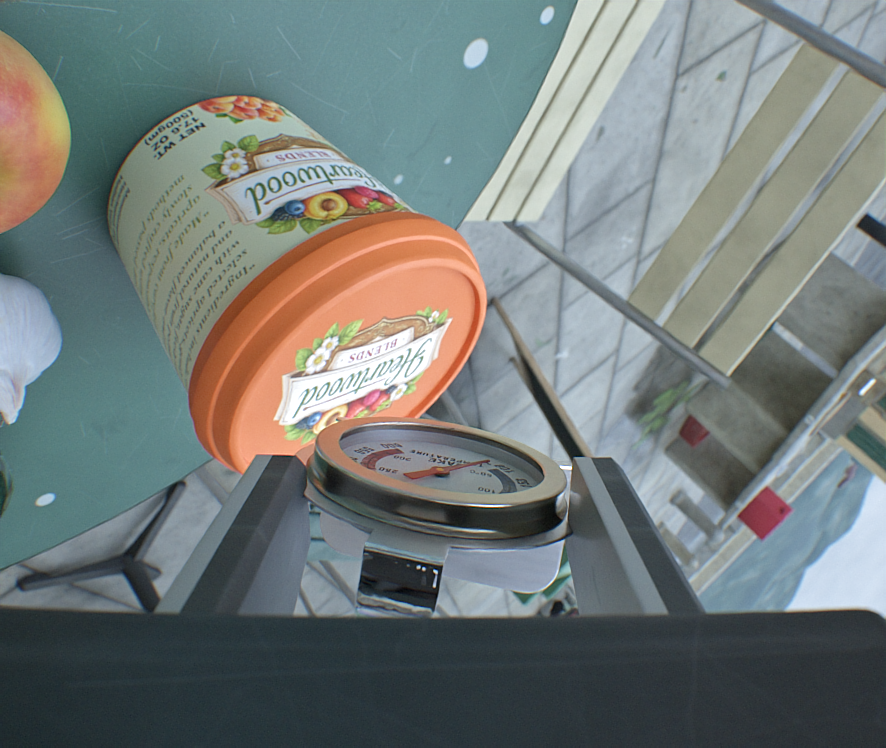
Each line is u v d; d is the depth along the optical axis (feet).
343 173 0.795
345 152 1.074
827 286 12.758
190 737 0.170
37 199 0.617
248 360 0.655
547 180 3.338
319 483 0.422
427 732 0.176
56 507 1.162
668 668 0.198
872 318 12.343
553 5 1.160
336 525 0.581
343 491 0.406
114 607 6.157
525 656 0.202
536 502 0.412
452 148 1.236
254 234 0.704
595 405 12.184
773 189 2.925
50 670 0.187
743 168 2.965
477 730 0.177
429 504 0.387
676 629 0.213
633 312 3.346
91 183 0.828
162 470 1.292
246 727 0.174
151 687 0.184
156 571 6.007
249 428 0.721
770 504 18.690
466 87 1.155
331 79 0.965
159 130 0.828
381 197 0.780
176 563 6.372
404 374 0.866
